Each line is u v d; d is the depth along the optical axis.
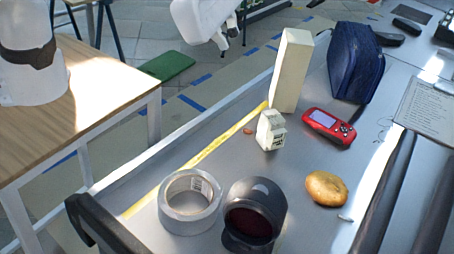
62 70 0.832
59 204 1.502
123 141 1.869
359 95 0.940
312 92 0.997
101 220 0.531
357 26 1.024
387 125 0.922
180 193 0.652
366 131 0.888
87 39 2.677
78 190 1.429
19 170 0.630
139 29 2.936
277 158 0.763
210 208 0.584
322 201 0.675
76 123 0.755
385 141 0.840
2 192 0.611
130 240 0.512
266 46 3.030
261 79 0.978
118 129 1.937
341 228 0.642
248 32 3.215
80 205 0.551
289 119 0.880
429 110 1.003
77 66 0.927
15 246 1.190
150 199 0.632
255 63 2.761
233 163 0.732
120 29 2.885
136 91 0.878
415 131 0.914
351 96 0.940
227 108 0.879
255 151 0.770
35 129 0.720
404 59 1.265
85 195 0.562
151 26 3.014
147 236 0.574
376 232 0.595
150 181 0.664
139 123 2.000
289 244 0.600
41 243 1.345
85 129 0.748
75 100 0.815
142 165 0.680
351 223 0.654
